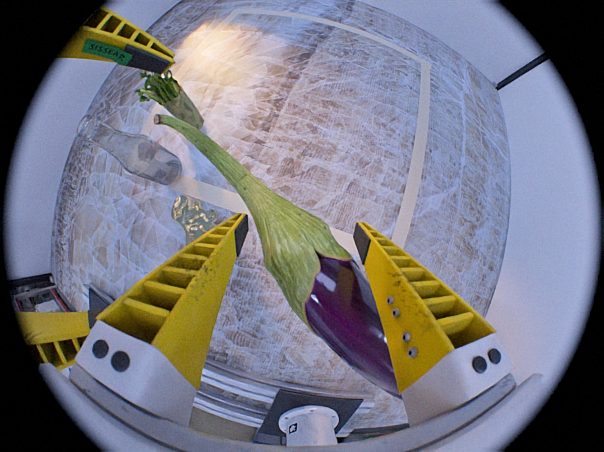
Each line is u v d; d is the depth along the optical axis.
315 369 0.337
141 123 0.315
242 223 0.085
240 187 0.092
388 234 0.348
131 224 0.314
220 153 0.094
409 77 0.359
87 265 0.300
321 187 0.341
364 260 0.084
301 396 0.289
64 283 0.285
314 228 0.080
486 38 0.227
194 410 1.125
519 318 0.249
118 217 0.311
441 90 0.366
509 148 0.385
